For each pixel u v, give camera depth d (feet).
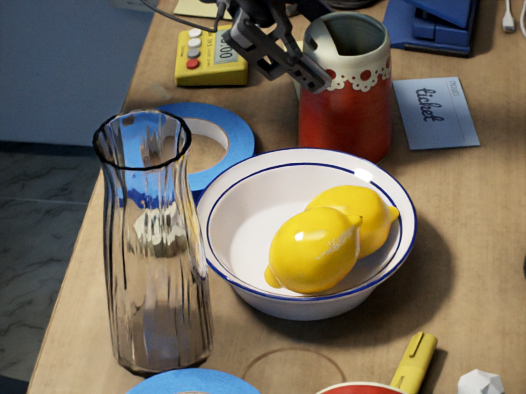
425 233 3.614
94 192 3.781
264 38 3.435
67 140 7.548
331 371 3.249
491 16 4.409
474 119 3.987
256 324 3.375
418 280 3.478
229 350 3.310
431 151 3.877
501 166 3.819
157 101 4.093
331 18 3.743
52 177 7.585
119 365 3.280
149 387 3.143
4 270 7.016
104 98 7.306
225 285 3.483
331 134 3.733
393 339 3.323
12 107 7.437
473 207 3.688
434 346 3.242
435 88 4.097
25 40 7.106
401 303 3.417
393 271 3.277
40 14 6.976
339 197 3.382
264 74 3.499
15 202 7.429
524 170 3.803
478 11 4.433
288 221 3.255
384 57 3.623
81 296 3.464
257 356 3.293
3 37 7.111
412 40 4.246
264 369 3.259
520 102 4.047
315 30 3.650
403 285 3.466
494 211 3.673
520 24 4.358
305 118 3.775
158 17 4.447
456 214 3.668
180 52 4.194
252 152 3.800
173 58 4.264
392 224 3.480
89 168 7.637
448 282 3.469
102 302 3.446
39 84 7.299
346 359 3.277
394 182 3.531
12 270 7.014
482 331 3.333
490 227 3.624
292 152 3.643
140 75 4.198
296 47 3.531
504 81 4.130
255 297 3.338
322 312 3.338
